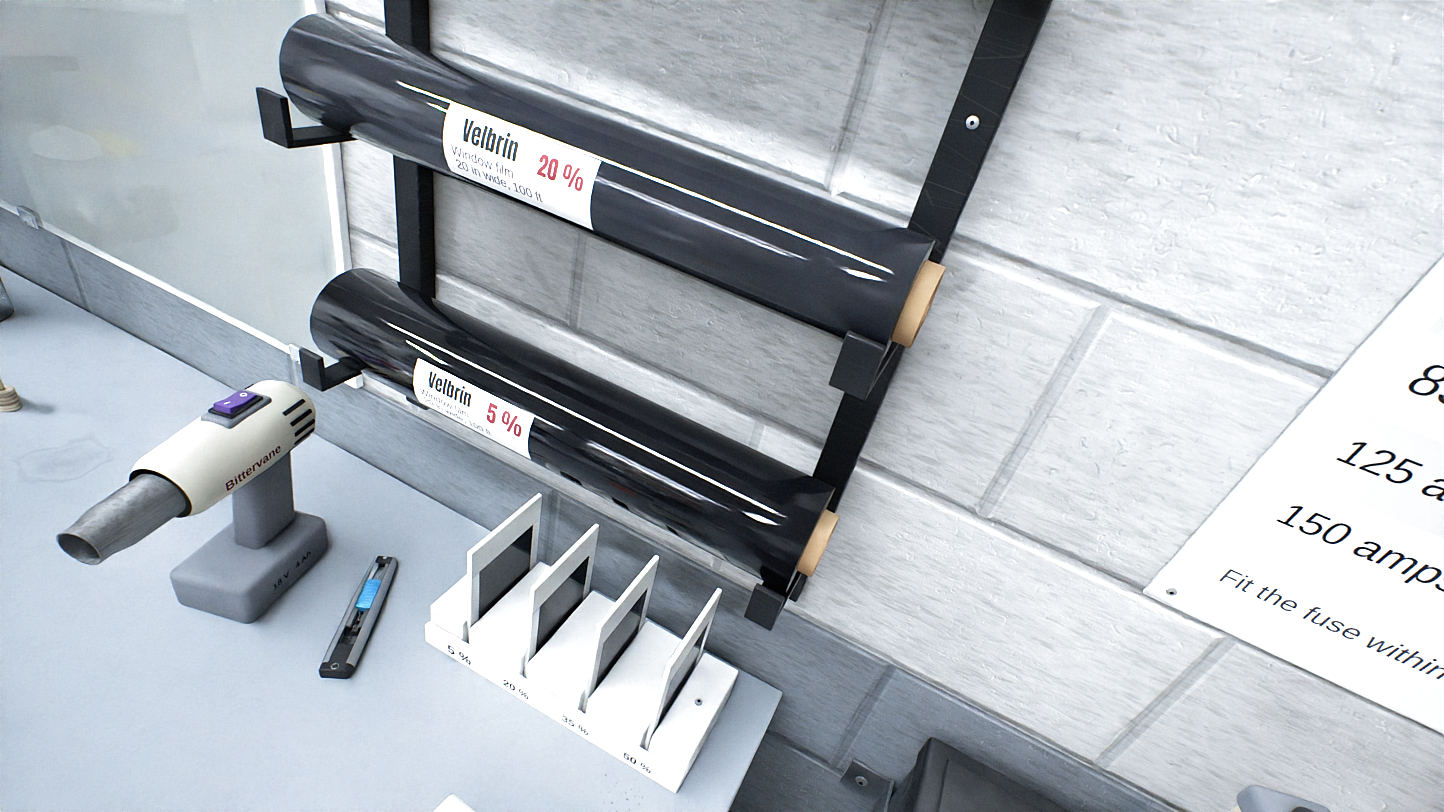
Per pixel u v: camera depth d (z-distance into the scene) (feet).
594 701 2.094
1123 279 1.447
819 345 1.806
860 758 2.491
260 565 2.197
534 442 1.816
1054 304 1.525
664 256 1.443
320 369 1.996
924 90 1.438
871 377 1.291
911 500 1.907
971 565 1.924
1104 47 1.285
